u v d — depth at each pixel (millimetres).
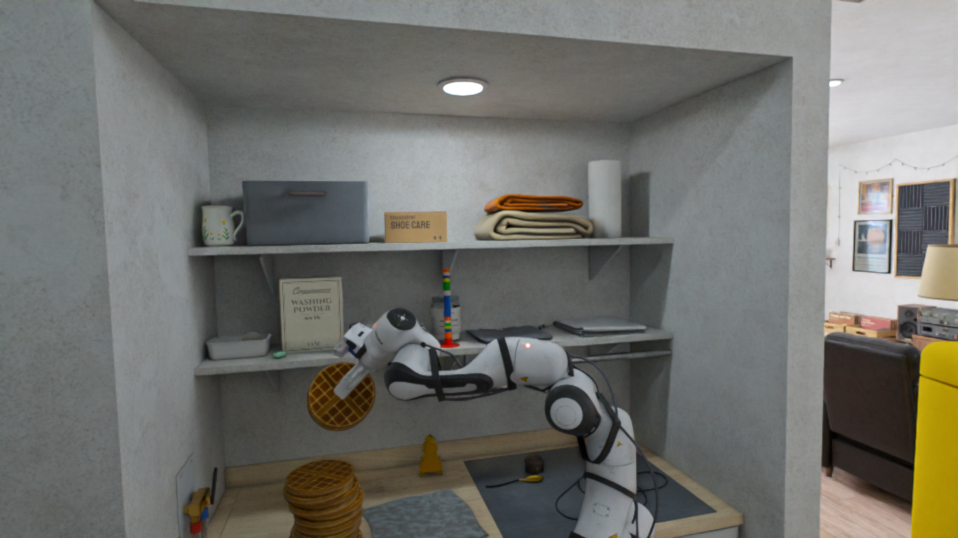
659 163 1919
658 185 1930
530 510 1601
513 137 1987
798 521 1429
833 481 3645
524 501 1656
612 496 1130
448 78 1461
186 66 1323
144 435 1115
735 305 1567
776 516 1443
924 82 3565
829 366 3501
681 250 1811
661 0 1232
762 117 1441
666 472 1839
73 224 955
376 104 1738
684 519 1537
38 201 939
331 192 1562
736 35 1290
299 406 1844
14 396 947
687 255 1780
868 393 3266
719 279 1631
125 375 1032
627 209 2128
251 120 1751
